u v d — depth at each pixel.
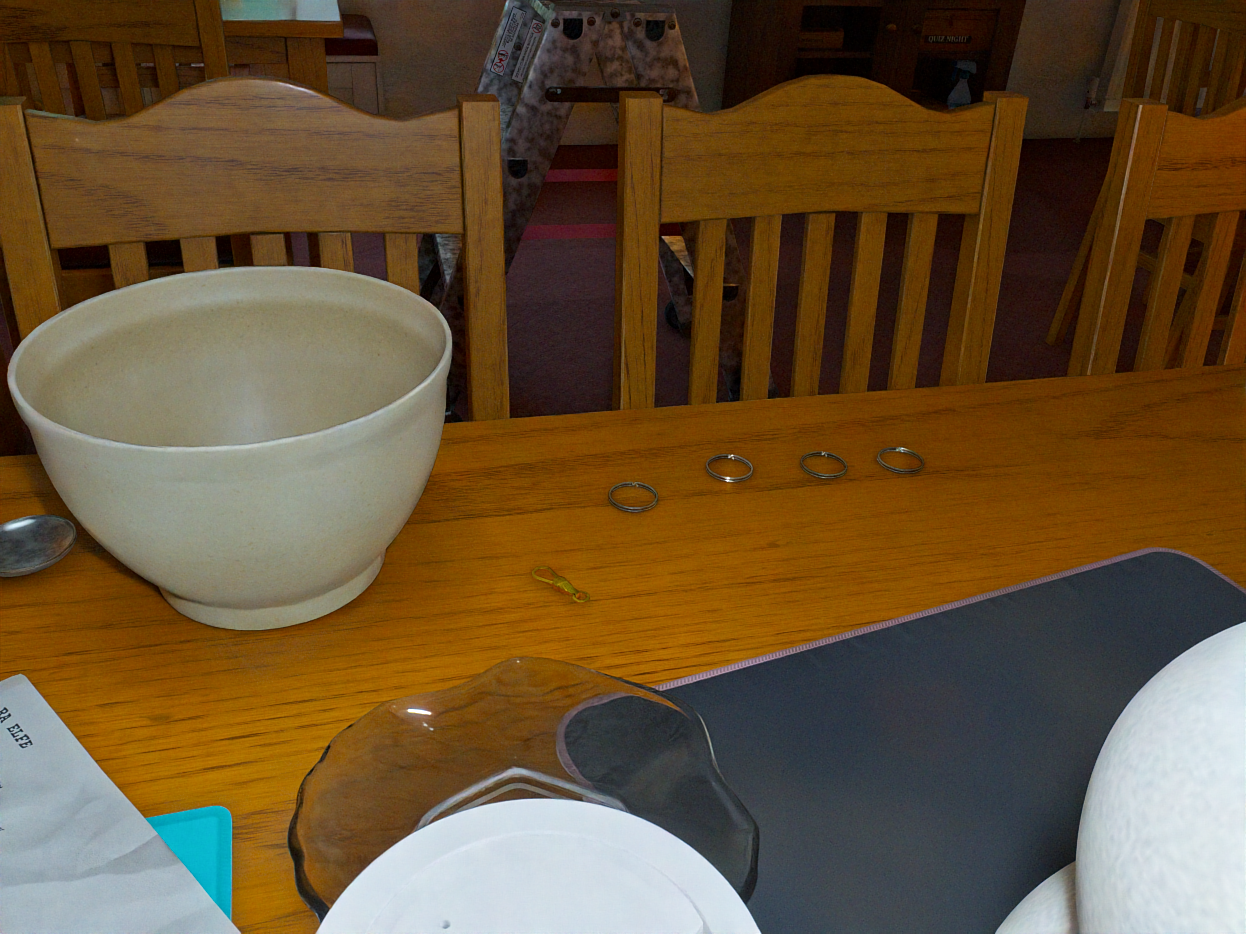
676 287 2.430
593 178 2.252
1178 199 0.968
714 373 0.960
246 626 0.428
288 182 0.792
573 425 0.593
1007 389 0.660
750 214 0.903
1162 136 0.939
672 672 0.425
